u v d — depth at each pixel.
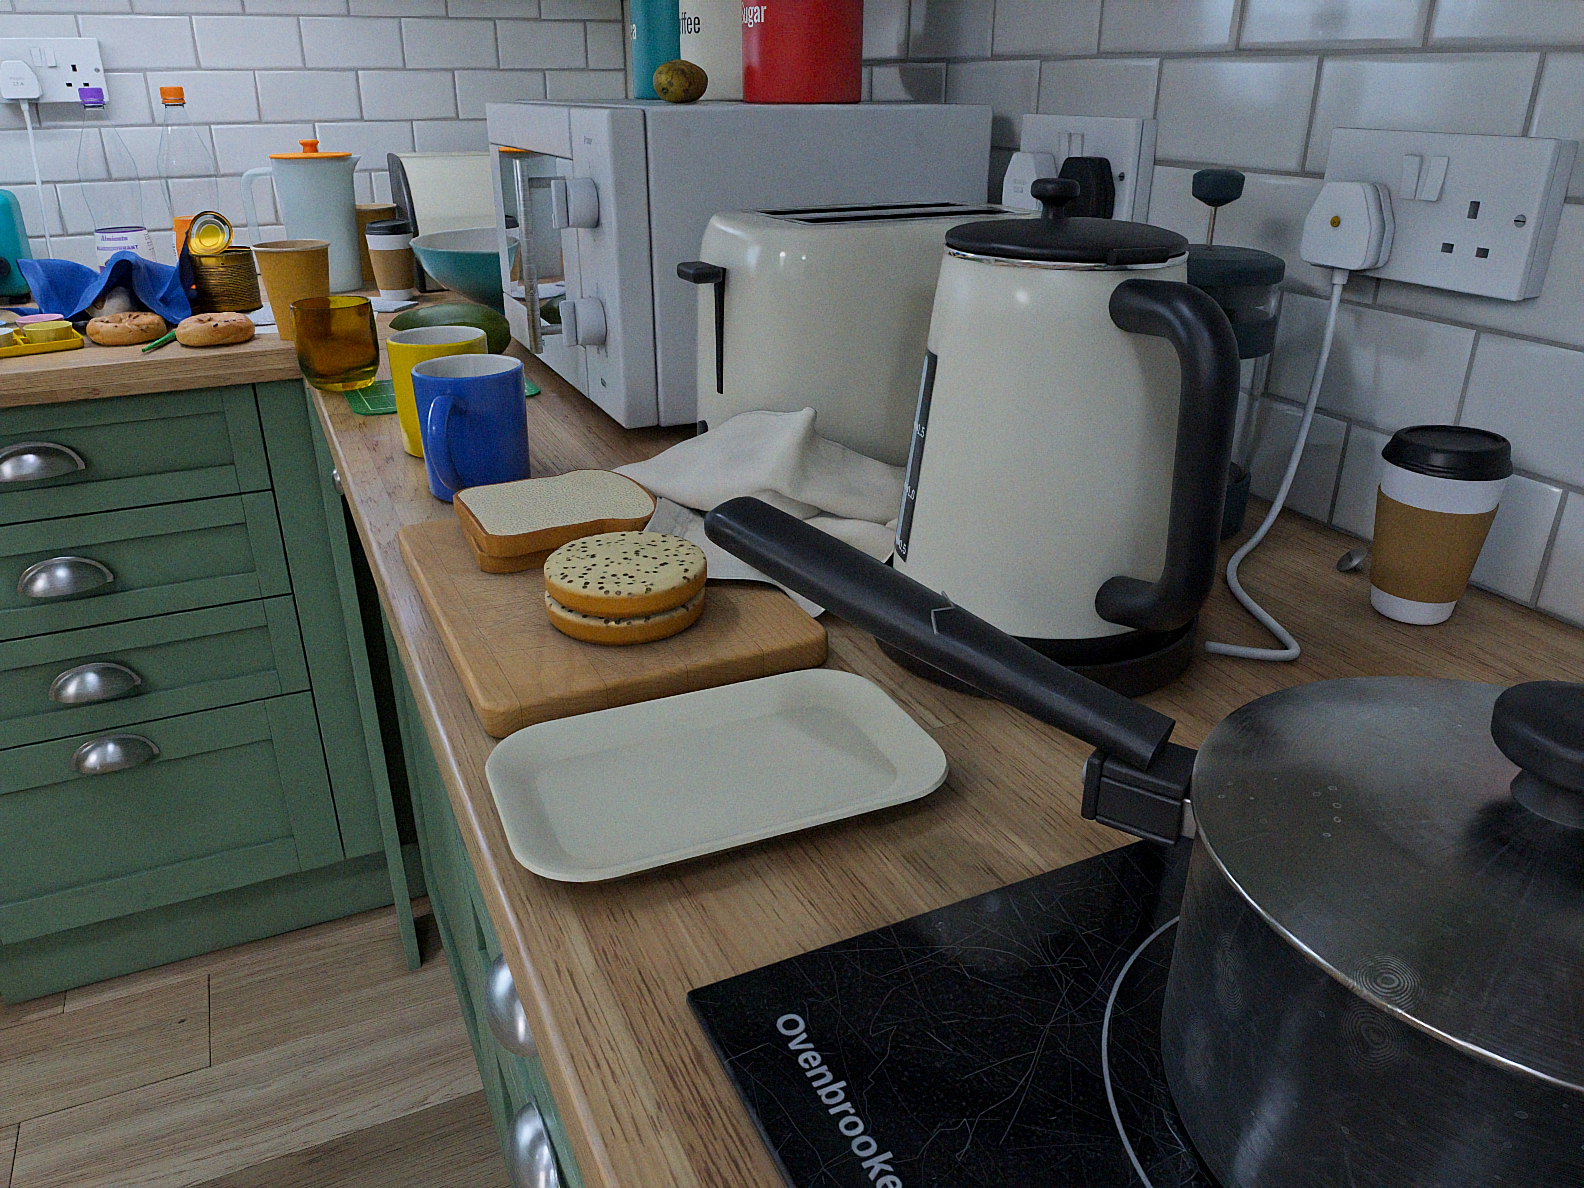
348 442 0.981
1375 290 0.734
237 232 1.802
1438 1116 0.246
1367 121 0.715
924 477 0.583
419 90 1.839
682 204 0.913
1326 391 0.780
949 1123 0.332
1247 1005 0.287
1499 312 0.661
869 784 0.493
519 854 0.432
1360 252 0.682
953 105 0.985
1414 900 0.263
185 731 1.489
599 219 0.927
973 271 0.534
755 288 0.747
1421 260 0.673
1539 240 0.618
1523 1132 0.235
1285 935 0.264
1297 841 0.287
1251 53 0.789
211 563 1.433
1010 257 0.520
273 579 1.466
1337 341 0.765
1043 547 0.549
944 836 0.469
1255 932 0.281
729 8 1.057
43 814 1.456
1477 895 0.260
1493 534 0.689
